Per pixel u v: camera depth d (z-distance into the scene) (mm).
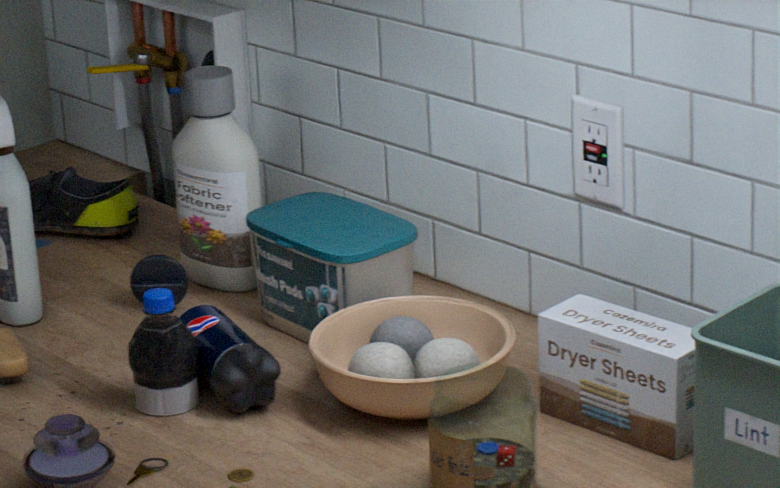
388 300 2143
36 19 2964
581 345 1943
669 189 2030
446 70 2264
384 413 1980
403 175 2363
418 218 2358
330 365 2000
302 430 2018
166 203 2736
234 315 2310
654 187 2046
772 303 1847
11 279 2309
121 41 2723
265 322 2284
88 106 2887
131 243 2553
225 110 2340
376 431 2001
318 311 2184
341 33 2398
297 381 2129
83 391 2147
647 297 2086
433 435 1833
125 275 2453
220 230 2355
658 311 2077
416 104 2317
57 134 2973
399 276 2181
